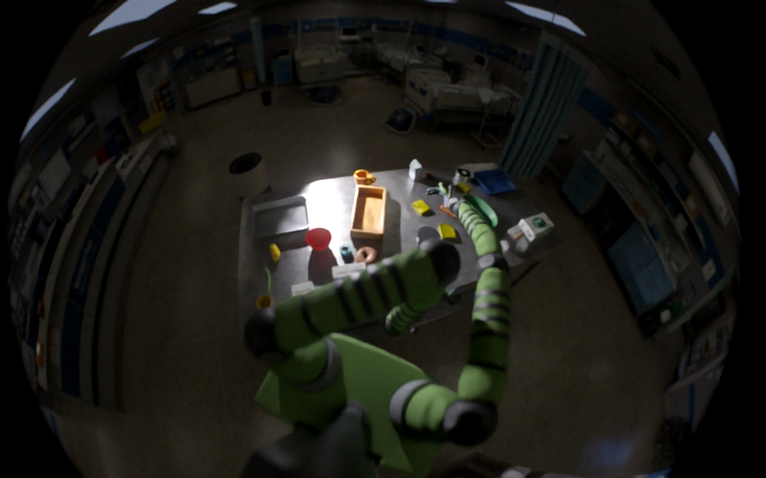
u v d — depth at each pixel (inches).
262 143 122.06
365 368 23.18
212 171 106.41
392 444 18.37
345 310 16.27
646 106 40.54
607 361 56.10
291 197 44.66
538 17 66.81
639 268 62.56
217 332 60.57
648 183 54.27
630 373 49.60
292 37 169.04
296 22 155.59
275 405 19.79
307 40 177.59
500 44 125.84
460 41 166.44
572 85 56.30
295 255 38.85
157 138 142.82
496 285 20.48
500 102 120.85
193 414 43.55
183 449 35.02
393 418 19.52
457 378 58.49
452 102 116.22
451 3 134.84
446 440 14.83
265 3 123.70
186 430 39.54
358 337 54.64
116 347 44.08
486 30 129.92
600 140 84.30
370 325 55.33
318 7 147.68
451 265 17.26
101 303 41.14
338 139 124.99
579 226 100.96
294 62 194.66
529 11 64.07
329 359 21.46
